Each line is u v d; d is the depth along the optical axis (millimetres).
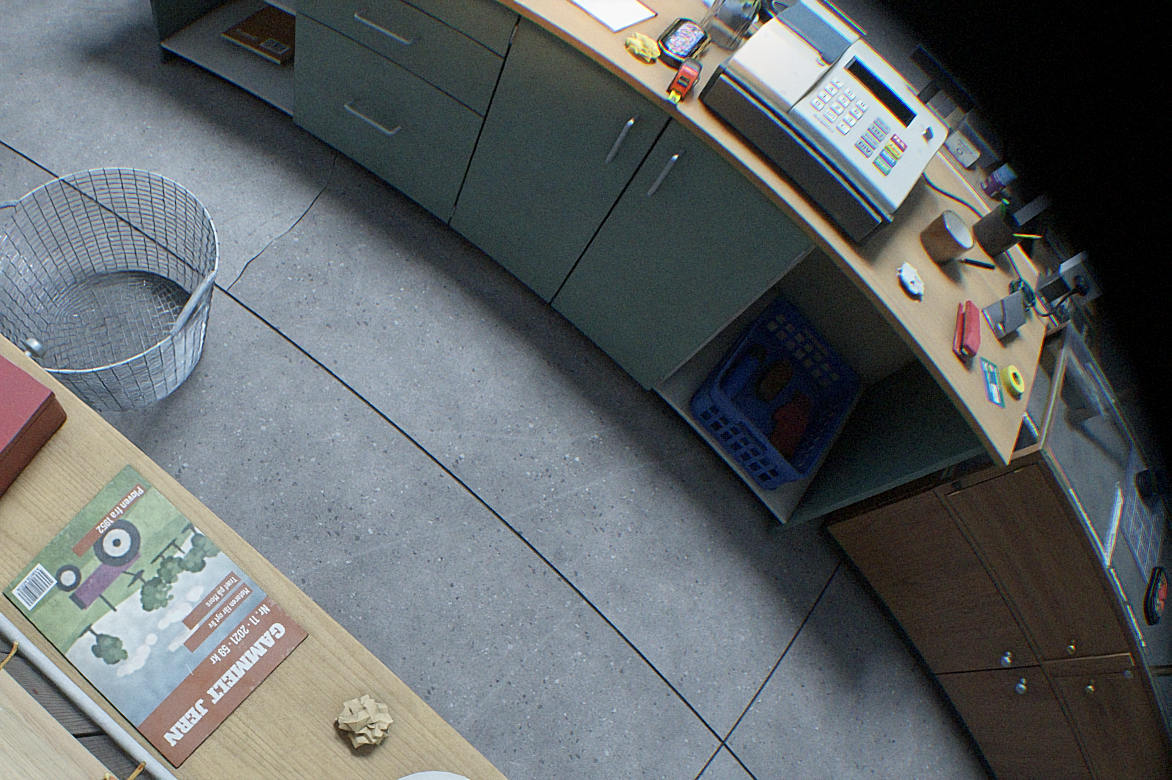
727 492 1863
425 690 1847
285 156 1900
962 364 945
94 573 970
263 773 965
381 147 1678
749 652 1848
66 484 978
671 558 1857
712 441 1761
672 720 1843
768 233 1068
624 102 1053
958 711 1750
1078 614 1087
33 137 1907
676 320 1478
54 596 969
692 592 1854
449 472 1872
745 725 1842
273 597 972
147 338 1880
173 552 970
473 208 1663
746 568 1856
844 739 1839
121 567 970
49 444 980
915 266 951
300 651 969
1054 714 1341
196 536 971
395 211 1892
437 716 967
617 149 1137
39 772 508
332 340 1878
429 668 1849
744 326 1773
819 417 1731
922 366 1450
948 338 946
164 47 1825
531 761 1841
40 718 641
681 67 902
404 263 1886
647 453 1867
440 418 1870
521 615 1853
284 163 1899
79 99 1912
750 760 1838
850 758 1837
